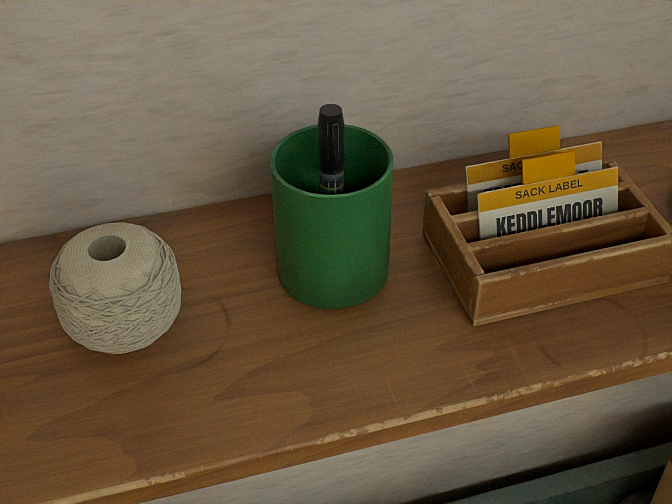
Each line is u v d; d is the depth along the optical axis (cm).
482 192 61.8
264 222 68.6
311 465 98.8
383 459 102.0
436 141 73.2
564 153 62.2
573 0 67.7
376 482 104.9
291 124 68.1
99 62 60.3
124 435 54.2
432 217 64.2
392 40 65.6
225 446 53.5
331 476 101.4
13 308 62.1
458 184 71.8
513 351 58.8
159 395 56.4
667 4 70.4
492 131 74.1
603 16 69.5
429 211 64.6
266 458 53.4
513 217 62.9
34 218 67.1
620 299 62.2
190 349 59.2
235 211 69.6
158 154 66.5
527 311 60.9
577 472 108.2
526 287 59.2
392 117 70.3
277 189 57.0
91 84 61.2
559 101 74.0
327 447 54.4
